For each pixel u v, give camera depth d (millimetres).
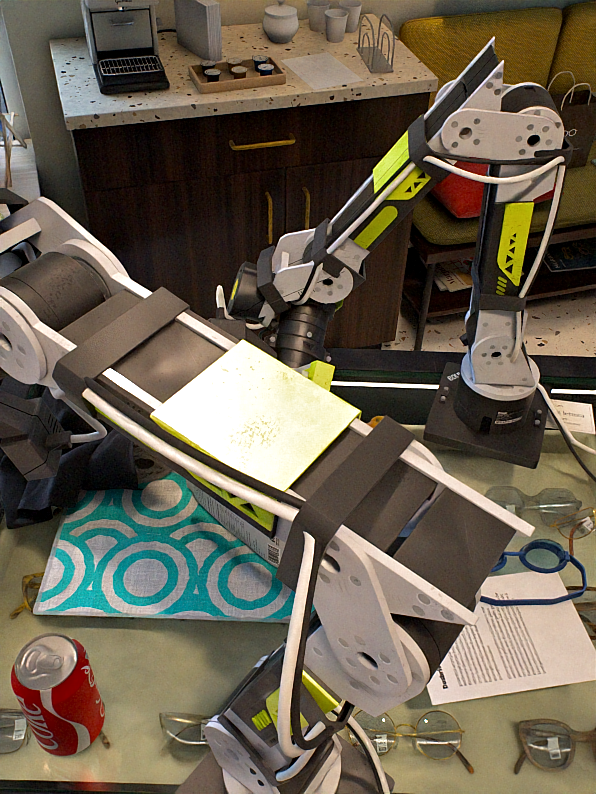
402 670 363
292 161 1867
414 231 2263
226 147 1795
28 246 492
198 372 395
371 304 2243
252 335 879
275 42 1950
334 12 1956
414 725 861
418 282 2493
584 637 810
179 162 1787
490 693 765
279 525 365
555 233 2269
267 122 1783
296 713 343
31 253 490
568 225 2259
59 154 2130
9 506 906
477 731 858
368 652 373
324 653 413
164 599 829
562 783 823
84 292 422
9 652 912
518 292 883
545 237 796
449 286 2461
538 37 2210
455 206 2131
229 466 343
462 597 326
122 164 1752
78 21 1926
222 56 1884
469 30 2139
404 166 751
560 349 2501
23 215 465
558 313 2634
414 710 873
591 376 1096
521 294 849
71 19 1919
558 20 2201
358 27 2038
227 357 400
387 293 2232
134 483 897
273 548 827
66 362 383
